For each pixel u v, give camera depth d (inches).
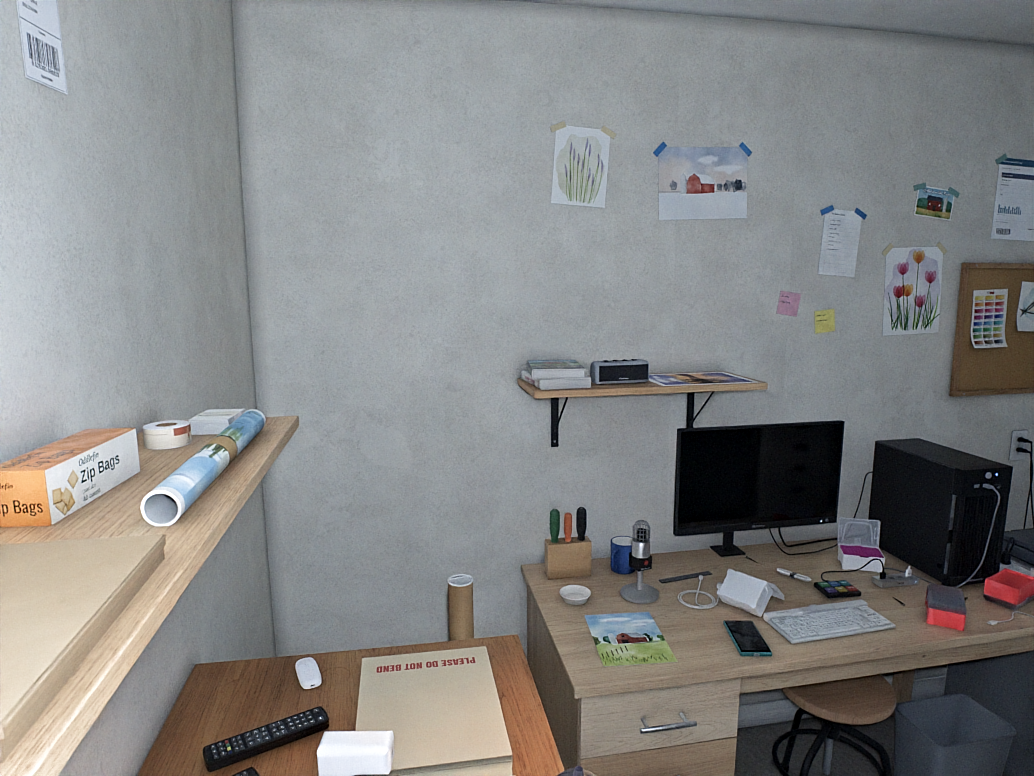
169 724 42.32
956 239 87.06
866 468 90.15
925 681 97.66
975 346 88.84
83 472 27.15
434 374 77.57
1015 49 84.25
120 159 39.20
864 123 82.11
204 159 56.80
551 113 75.18
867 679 74.08
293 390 75.01
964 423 91.92
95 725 33.35
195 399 52.46
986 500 72.02
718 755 61.10
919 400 89.96
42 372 29.89
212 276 58.40
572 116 75.65
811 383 86.54
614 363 73.13
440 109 72.99
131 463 31.29
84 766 31.94
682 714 59.23
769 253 82.59
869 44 80.58
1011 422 93.39
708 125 78.62
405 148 73.00
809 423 76.17
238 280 67.90
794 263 83.41
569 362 76.24
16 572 18.79
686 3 73.10
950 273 87.71
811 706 69.71
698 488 75.00
